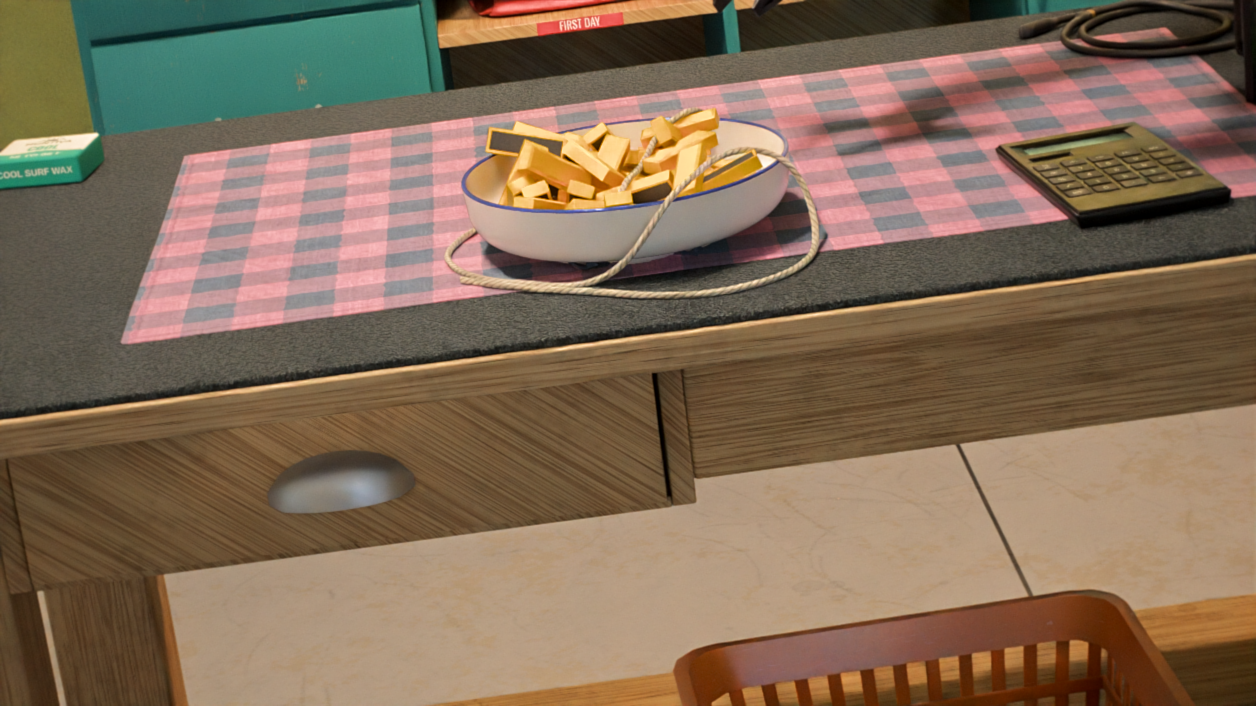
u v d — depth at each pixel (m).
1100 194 1.860
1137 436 3.650
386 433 1.789
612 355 1.758
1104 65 2.222
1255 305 1.815
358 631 3.364
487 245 1.959
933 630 2.241
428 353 1.758
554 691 2.543
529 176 1.883
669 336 1.757
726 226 1.847
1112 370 1.824
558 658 3.228
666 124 1.905
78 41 3.615
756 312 1.760
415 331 1.802
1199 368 1.827
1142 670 2.136
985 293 1.760
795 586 3.337
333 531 1.808
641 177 1.935
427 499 1.805
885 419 1.825
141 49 3.604
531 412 1.790
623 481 1.809
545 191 1.871
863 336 1.764
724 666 2.230
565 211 1.826
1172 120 2.051
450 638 3.314
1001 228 1.859
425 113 2.342
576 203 1.850
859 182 1.996
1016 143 1.996
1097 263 1.768
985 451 3.664
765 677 2.234
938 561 3.355
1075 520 3.421
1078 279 1.762
